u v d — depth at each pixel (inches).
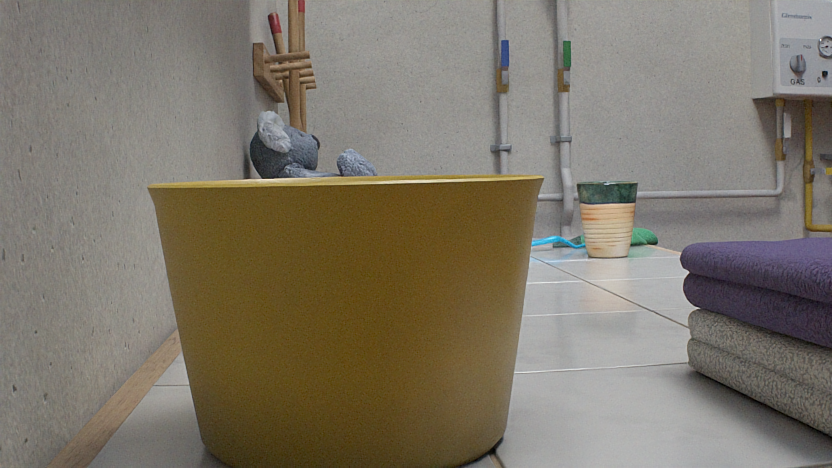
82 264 18.32
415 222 12.89
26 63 14.83
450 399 13.82
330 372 13.13
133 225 23.37
